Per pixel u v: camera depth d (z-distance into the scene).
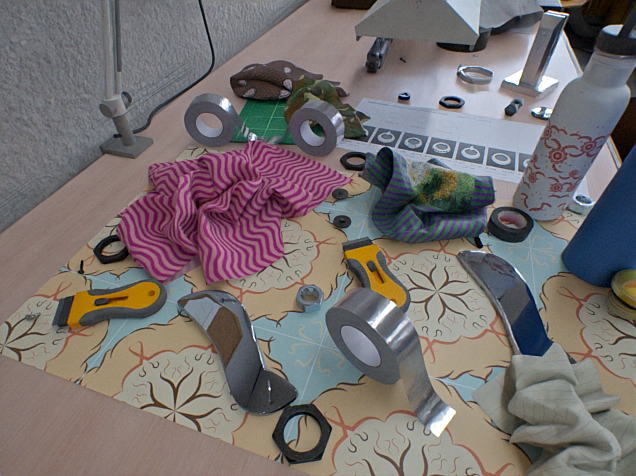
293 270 0.469
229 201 0.505
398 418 0.340
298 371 0.375
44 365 0.385
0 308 0.440
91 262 0.488
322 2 1.425
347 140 0.687
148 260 0.461
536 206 0.504
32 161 0.616
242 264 0.471
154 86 0.845
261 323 0.416
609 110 0.400
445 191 0.508
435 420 0.337
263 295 0.443
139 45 0.777
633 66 0.381
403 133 0.701
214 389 0.363
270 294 0.444
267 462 0.318
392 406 0.348
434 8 0.511
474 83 0.848
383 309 0.319
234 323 0.405
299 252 0.491
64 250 0.506
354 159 0.644
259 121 0.745
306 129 0.648
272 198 0.543
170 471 0.314
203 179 0.531
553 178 0.469
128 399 0.358
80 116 0.683
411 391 0.331
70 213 0.562
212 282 0.441
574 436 0.280
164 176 0.534
